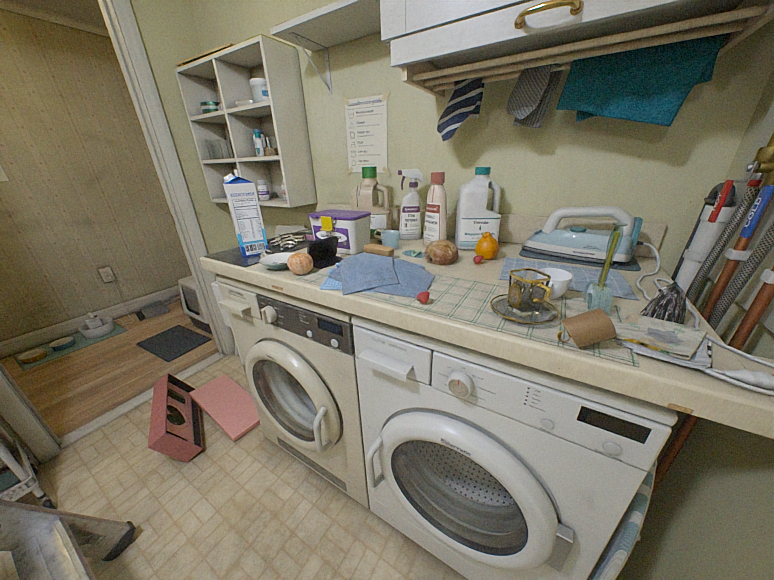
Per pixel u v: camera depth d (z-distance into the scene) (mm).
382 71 1026
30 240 1978
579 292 614
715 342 433
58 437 1367
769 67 605
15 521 720
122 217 2371
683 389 360
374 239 1100
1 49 1739
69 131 2034
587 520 541
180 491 1122
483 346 491
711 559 474
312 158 1342
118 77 2193
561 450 514
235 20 1281
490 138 926
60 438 1358
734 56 622
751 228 409
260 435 1347
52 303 2125
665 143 725
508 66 678
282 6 1136
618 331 454
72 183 2095
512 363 509
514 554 630
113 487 1143
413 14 640
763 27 591
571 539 548
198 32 1425
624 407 427
